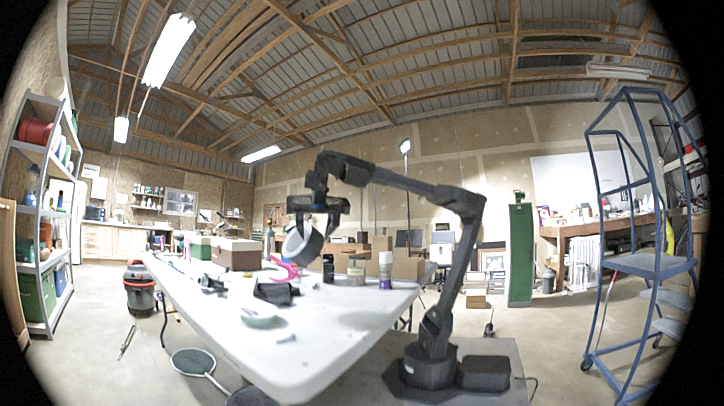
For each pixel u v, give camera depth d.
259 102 4.700
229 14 1.628
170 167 4.472
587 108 2.254
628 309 0.678
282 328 0.425
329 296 0.705
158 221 4.009
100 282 1.613
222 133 5.924
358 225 4.611
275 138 5.008
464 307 2.154
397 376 0.387
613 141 1.926
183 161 4.807
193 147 5.012
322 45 2.281
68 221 1.690
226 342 0.319
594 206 1.983
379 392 0.341
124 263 2.813
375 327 0.449
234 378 0.918
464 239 0.429
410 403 0.294
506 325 1.465
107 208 2.848
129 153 3.413
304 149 5.997
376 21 2.672
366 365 0.456
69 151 0.891
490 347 0.444
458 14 2.227
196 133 5.080
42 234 0.561
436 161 3.909
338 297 0.695
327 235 0.538
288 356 0.308
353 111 3.876
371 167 0.427
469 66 3.017
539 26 1.808
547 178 2.740
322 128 5.335
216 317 0.426
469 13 2.150
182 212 4.668
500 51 2.398
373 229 4.418
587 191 2.268
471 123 3.603
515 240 1.939
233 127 5.663
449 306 0.390
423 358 0.359
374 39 2.987
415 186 0.427
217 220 5.537
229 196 5.959
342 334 0.412
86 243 2.065
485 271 2.740
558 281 1.844
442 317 0.373
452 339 0.545
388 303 0.619
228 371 0.974
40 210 0.424
